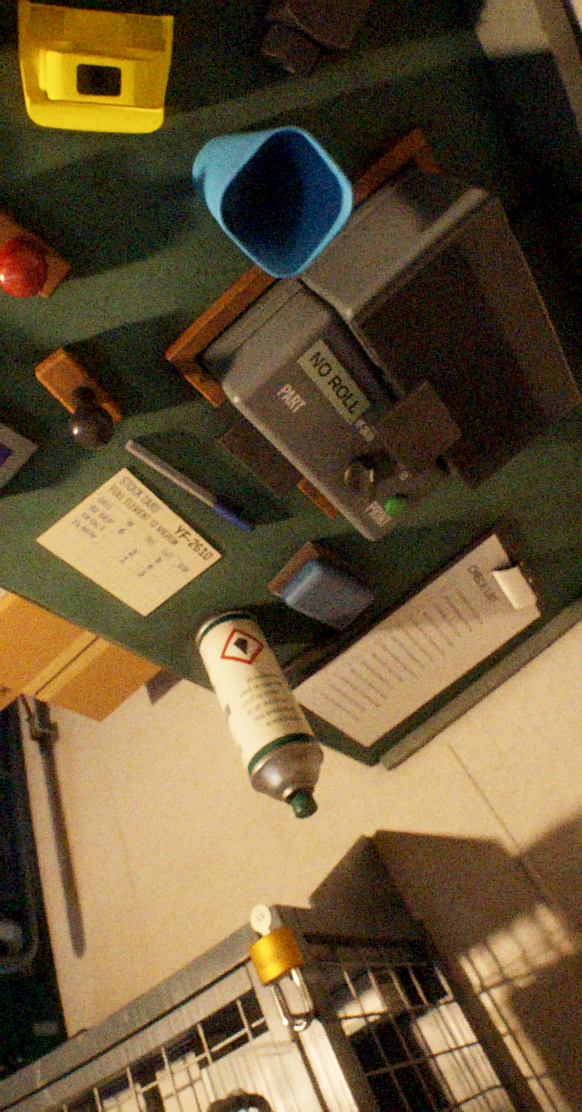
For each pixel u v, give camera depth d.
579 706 0.823
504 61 0.391
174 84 0.350
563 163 0.428
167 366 0.453
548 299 0.548
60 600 0.539
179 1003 0.572
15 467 0.437
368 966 0.635
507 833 0.794
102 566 0.533
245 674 0.563
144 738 1.239
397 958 0.720
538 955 0.704
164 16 0.312
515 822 0.797
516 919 0.739
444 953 0.764
